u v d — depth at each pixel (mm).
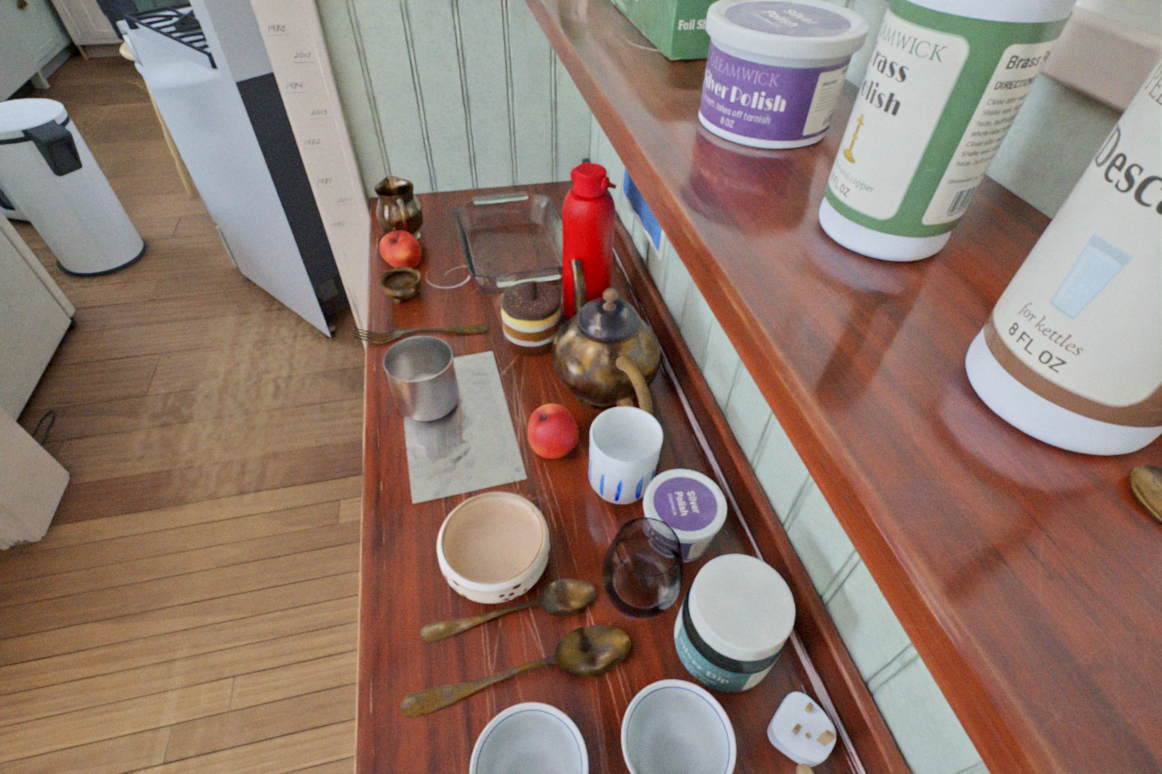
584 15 520
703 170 322
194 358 2141
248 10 1509
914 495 179
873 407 203
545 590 607
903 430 196
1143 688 142
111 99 3710
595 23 504
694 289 778
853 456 188
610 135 383
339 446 1885
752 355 235
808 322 234
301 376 2094
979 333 217
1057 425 186
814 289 250
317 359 2156
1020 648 148
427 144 1128
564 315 933
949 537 169
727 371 715
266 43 955
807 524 584
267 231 2013
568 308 901
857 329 232
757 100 326
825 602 575
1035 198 308
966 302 246
